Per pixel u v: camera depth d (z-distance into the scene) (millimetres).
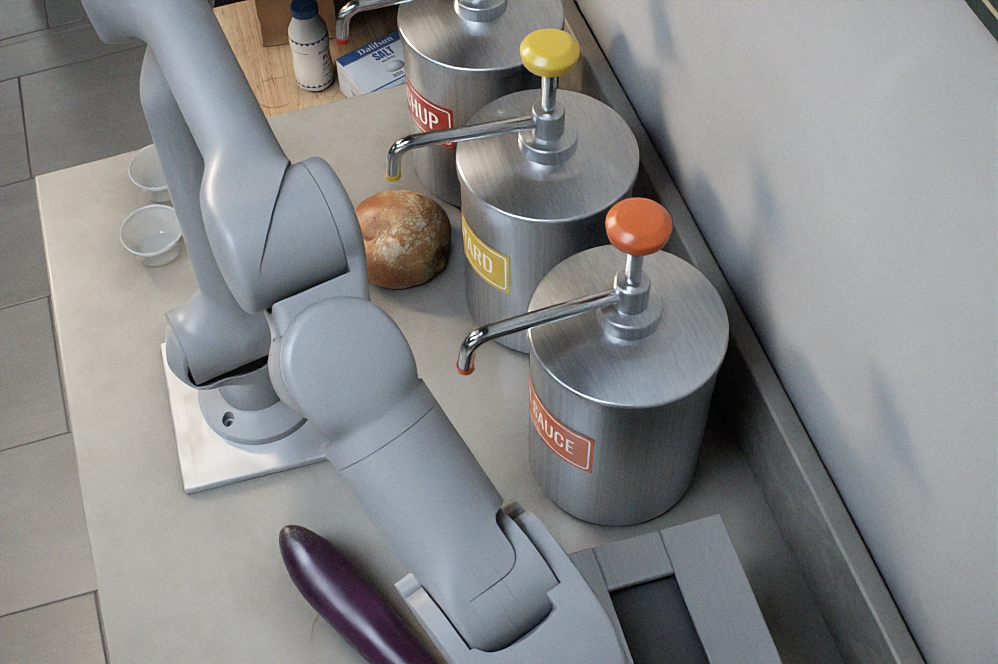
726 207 1078
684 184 1162
